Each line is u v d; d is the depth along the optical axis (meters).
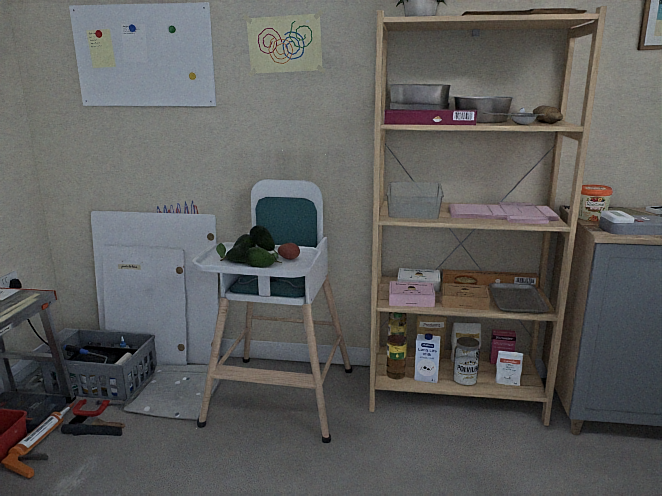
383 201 2.219
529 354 2.341
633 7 1.915
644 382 1.860
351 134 2.188
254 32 2.119
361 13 2.045
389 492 1.733
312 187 2.125
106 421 2.095
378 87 1.773
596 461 1.871
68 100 2.310
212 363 2.018
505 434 2.014
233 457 1.895
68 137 2.362
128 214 2.413
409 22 1.720
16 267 2.328
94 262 2.484
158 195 2.386
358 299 2.404
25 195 2.366
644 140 2.042
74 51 2.242
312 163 2.246
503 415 2.127
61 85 2.294
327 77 2.133
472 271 2.251
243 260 1.804
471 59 2.040
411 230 2.274
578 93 2.024
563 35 1.972
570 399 1.935
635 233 1.740
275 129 2.224
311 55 2.115
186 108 2.250
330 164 2.237
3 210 2.241
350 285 2.389
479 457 1.892
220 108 2.230
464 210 2.002
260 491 1.739
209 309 2.451
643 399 1.880
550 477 1.797
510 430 2.037
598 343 1.841
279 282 2.048
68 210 2.470
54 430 2.042
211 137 2.272
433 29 1.971
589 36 1.962
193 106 2.243
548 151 2.078
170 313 2.443
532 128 1.747
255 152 2.266
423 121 1.805
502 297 2.102
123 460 1.881
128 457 1.896
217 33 2.140
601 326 1.821
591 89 1.686
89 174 2.401
